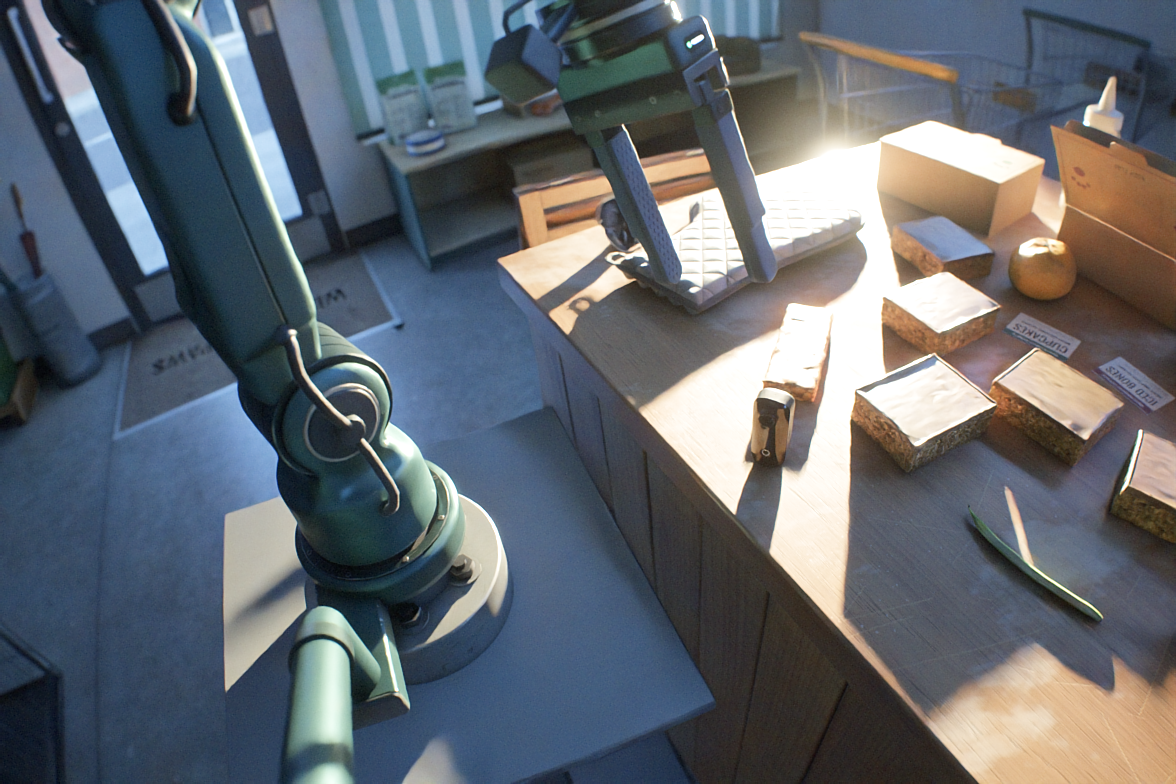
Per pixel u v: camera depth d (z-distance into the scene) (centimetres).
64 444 206.2
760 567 44.1
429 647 41.2
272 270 27.8
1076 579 37.5
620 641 45.0
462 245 263.9
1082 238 61.4
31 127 194.4
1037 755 29.9
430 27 247.3
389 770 39.0
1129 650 33.1
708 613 65.0
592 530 52.7
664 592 76.2
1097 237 59.6
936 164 72.0
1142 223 52.6
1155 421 46.4
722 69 32.0
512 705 42.1
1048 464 44.9
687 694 41.5
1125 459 44.1
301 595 50.2
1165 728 29.1
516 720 41.2
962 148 73.9
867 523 43.4
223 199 24.9
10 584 158.2
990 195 67.8
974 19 248.6
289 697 24.0
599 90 33.0
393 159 242.7
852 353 57.1
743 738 71.9
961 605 37.7
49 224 216.1
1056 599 36.7
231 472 186.3
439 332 229.1
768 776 68.1
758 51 281.5
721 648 65.5
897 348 57.0
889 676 35.1
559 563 50.6
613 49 29.9
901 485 45.5
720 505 46.4
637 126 319.4
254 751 40.2
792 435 50.5
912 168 75.2
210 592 153.2
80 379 234.2
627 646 44.7
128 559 163.2
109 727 124.7
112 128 24.0
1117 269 58.7
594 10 28.5
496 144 244.6
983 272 64.3
